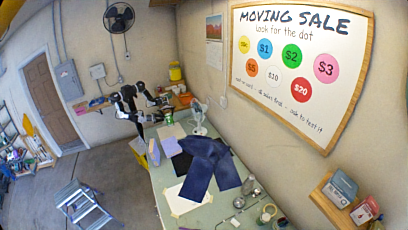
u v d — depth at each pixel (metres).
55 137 1.687
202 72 1.357
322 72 0.350
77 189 0.795
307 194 0.497
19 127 0.962
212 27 0.922
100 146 2.163
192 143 1.234
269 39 0.520
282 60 0.499
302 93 0.456
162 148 1.192
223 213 0.717
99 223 0.891
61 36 1.022
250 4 0.518
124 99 1.232
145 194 1.498
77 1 0.887
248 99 0.811
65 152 1.907
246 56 0.701
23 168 1.034
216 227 0.643
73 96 1.481
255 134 0.831
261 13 0.495
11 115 0.743
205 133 1.321
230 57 0.828
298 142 0.532
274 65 0.548
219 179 0.927
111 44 1.521
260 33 0.553
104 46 1.483
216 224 0.659
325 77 0.344
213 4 0.810
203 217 0.700
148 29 1.657
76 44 1.232
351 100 0.266
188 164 1.044
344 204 0.225
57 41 1.016
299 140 0.525
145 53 1.829
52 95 1.386
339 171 0.296
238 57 0.767
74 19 1.019
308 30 0.339
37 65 0.984
